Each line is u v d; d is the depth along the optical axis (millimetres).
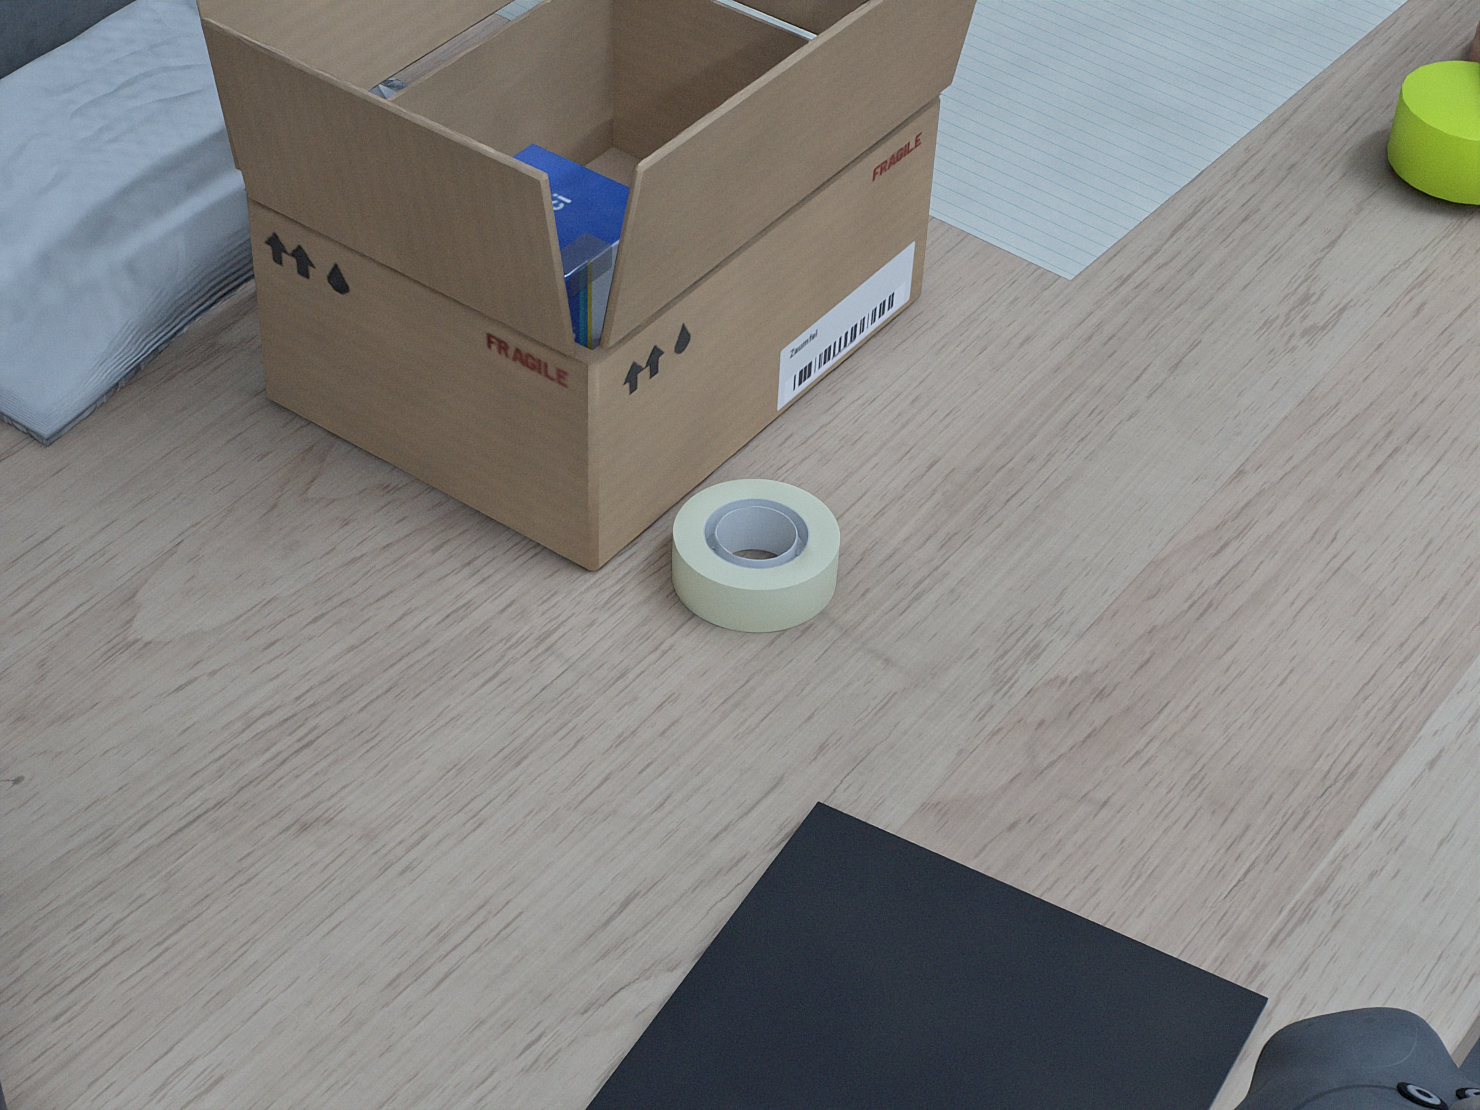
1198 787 838
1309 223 1067
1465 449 966
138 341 963
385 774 826
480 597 886
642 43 1028
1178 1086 748
